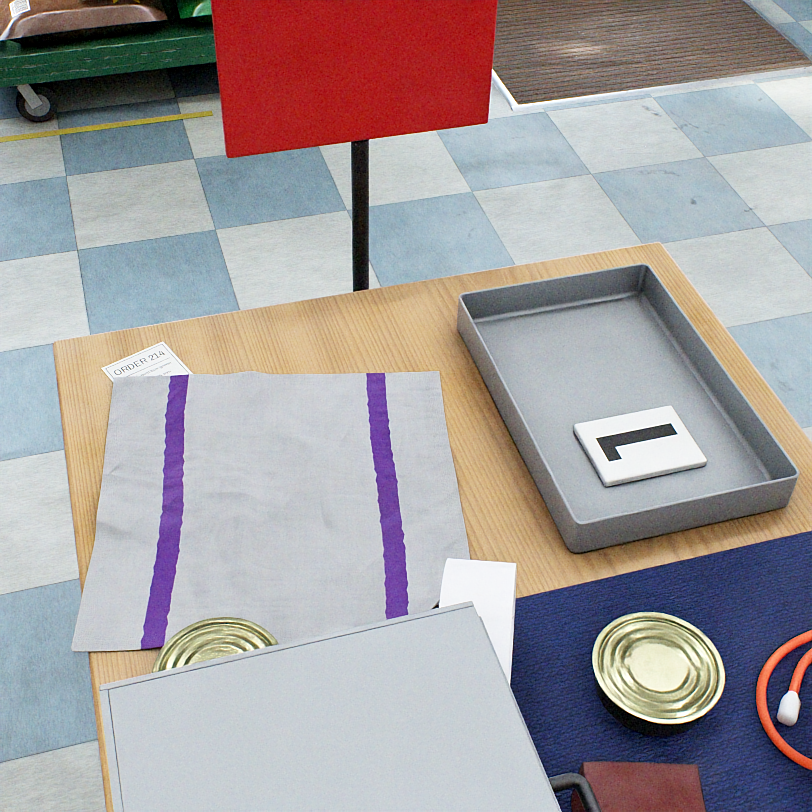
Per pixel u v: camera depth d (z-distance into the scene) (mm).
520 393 1068
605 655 832
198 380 1072
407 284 1188
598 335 1129
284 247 2538
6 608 1835
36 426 2127
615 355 1108
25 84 2804
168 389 1065
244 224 2597
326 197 2681
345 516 955
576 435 1029
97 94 2999
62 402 1053
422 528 952
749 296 2446
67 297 2399
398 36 1056
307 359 1102
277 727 575
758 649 872
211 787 551
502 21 3334
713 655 834
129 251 2517
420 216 2633
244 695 587
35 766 1641
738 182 2761
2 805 1598
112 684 590
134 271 2466
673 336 1126
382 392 1069
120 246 2529
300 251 2529
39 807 1597
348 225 2603
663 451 1006
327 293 2425
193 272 2468
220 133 2874
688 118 2971
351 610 892
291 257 2513
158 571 916
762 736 819
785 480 948
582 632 880
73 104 2960
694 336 1085
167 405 1046
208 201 2660
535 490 987
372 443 1022
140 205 2643
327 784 553
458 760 564
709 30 3319
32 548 1923
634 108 3002
